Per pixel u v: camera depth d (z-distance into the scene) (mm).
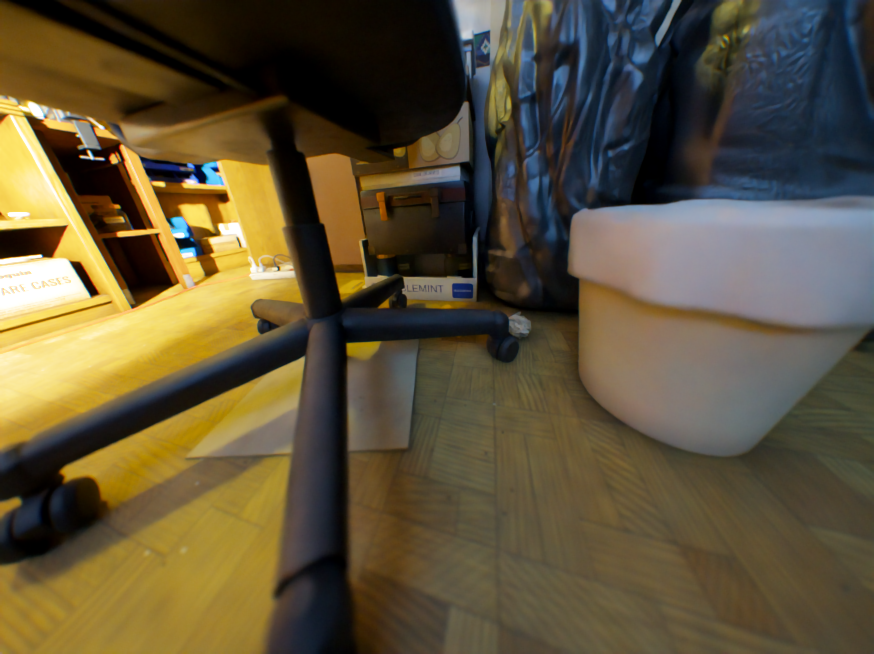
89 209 911
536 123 447
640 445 264
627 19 372
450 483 242
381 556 194
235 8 134
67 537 220
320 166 955
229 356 288
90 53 143
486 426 300
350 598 124
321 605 112
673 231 185
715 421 226
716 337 197
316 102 211
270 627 109
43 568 200
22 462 200
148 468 279
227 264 1410
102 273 767
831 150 326
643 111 374
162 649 158
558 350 438
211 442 303
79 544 215
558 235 481
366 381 392
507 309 618
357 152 438
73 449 217
